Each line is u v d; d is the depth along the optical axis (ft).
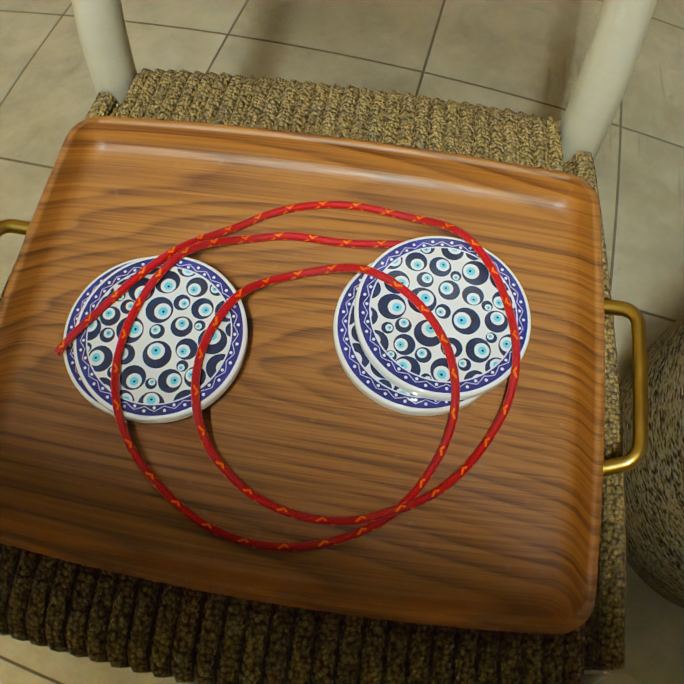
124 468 1.264
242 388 1.336
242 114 1.632
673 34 3.987
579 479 1.257
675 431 2.017
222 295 1.349
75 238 1.456
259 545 1.204
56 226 1.449
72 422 1.294
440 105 1.657
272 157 1.534
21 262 1.353
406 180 1.530
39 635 1.161
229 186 1.518
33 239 1.381
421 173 1.523
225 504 1.247
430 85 3.653
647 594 2.632
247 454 1.285
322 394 1.337
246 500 1.251
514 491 1.273
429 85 3.653
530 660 1.160
